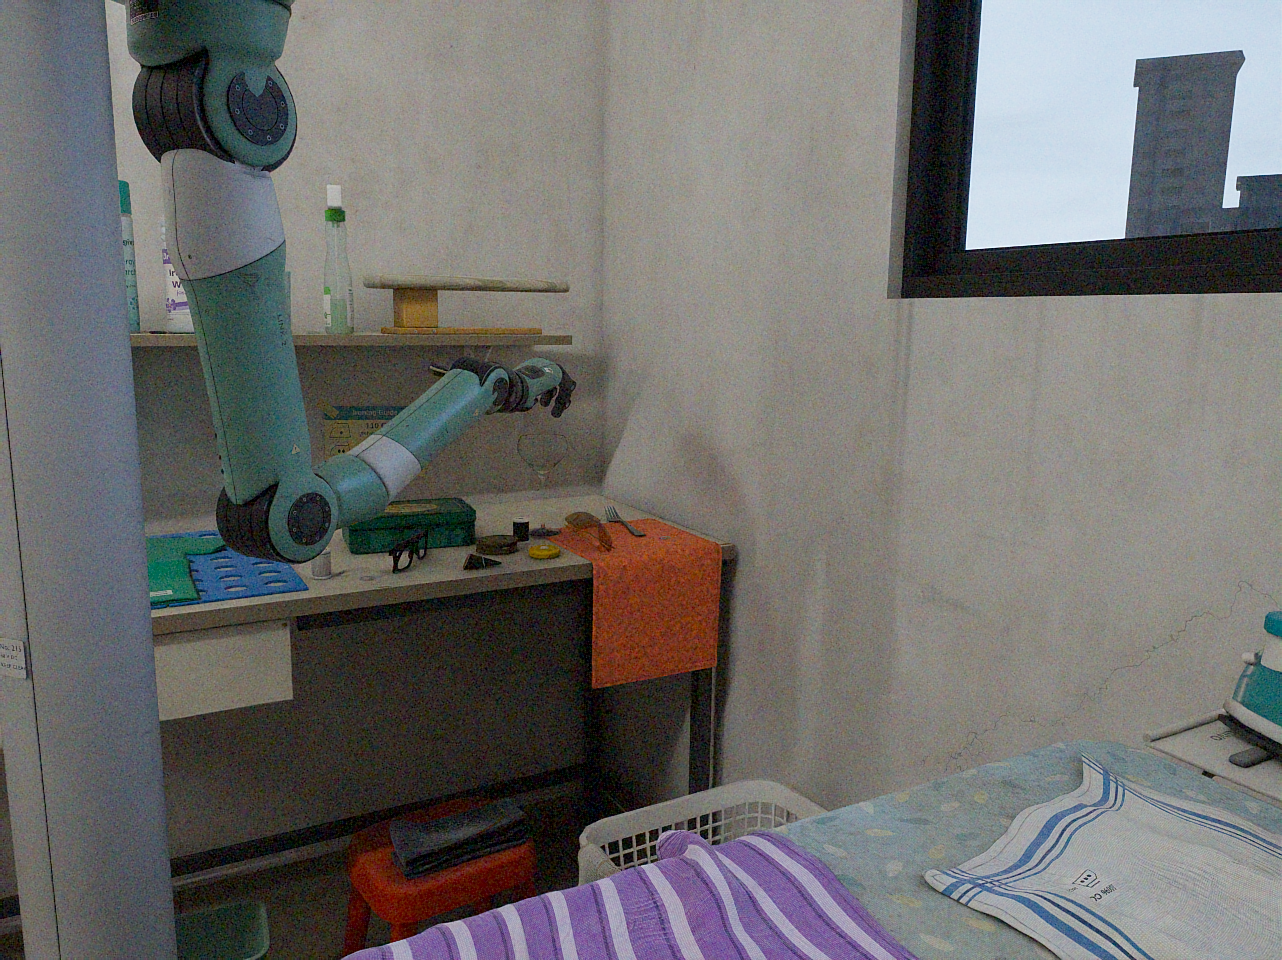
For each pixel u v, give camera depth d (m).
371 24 1.813
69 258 0.738
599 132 2.067
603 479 2.191
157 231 1.695
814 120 1.463
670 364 1.892
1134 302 1.028
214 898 1.911
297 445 1.013
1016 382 1.169
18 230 0.717
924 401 1.305
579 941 0.524
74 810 0.796
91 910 0.813
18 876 0.819
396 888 1.552
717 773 1.844
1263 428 0.921
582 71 2.028
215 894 1.911
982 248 1.299
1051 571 1.144
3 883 1.734
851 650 1.474
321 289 1.842
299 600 1.356
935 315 1.276
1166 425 1.006
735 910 0.540
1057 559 1.135
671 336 1.881
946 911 0.556
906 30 1.299
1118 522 1.062
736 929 0.526
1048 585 1.149
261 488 0.999
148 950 0.853
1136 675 1.056
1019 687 1.198
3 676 0.781
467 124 1.928
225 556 1.569
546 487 2.135
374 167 1.855
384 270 1.894
